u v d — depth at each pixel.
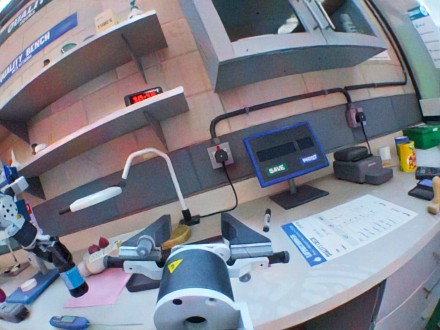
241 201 0.851
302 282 0.289
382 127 0.789
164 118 0.802
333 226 0.410
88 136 0.636
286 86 0.780
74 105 0.810
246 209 0.755
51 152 0.610
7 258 0.958
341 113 0.790
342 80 0.760
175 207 0.861
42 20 0.698
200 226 0.736
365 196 0.475
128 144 0.841
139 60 0.746
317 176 0.824
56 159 0.736
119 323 0.316
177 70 0.780
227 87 0.756
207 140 0.834
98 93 0.800
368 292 0.319
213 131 0.800
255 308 0.274
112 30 0.515
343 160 0.640
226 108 0.807
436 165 0.388
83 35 0.740
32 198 0.897
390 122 0.780
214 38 0.482
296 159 0.641
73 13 0.710
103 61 0.680
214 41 0.484
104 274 0.547
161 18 0.729
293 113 0.801
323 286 0.260
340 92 0.772
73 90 0.796
